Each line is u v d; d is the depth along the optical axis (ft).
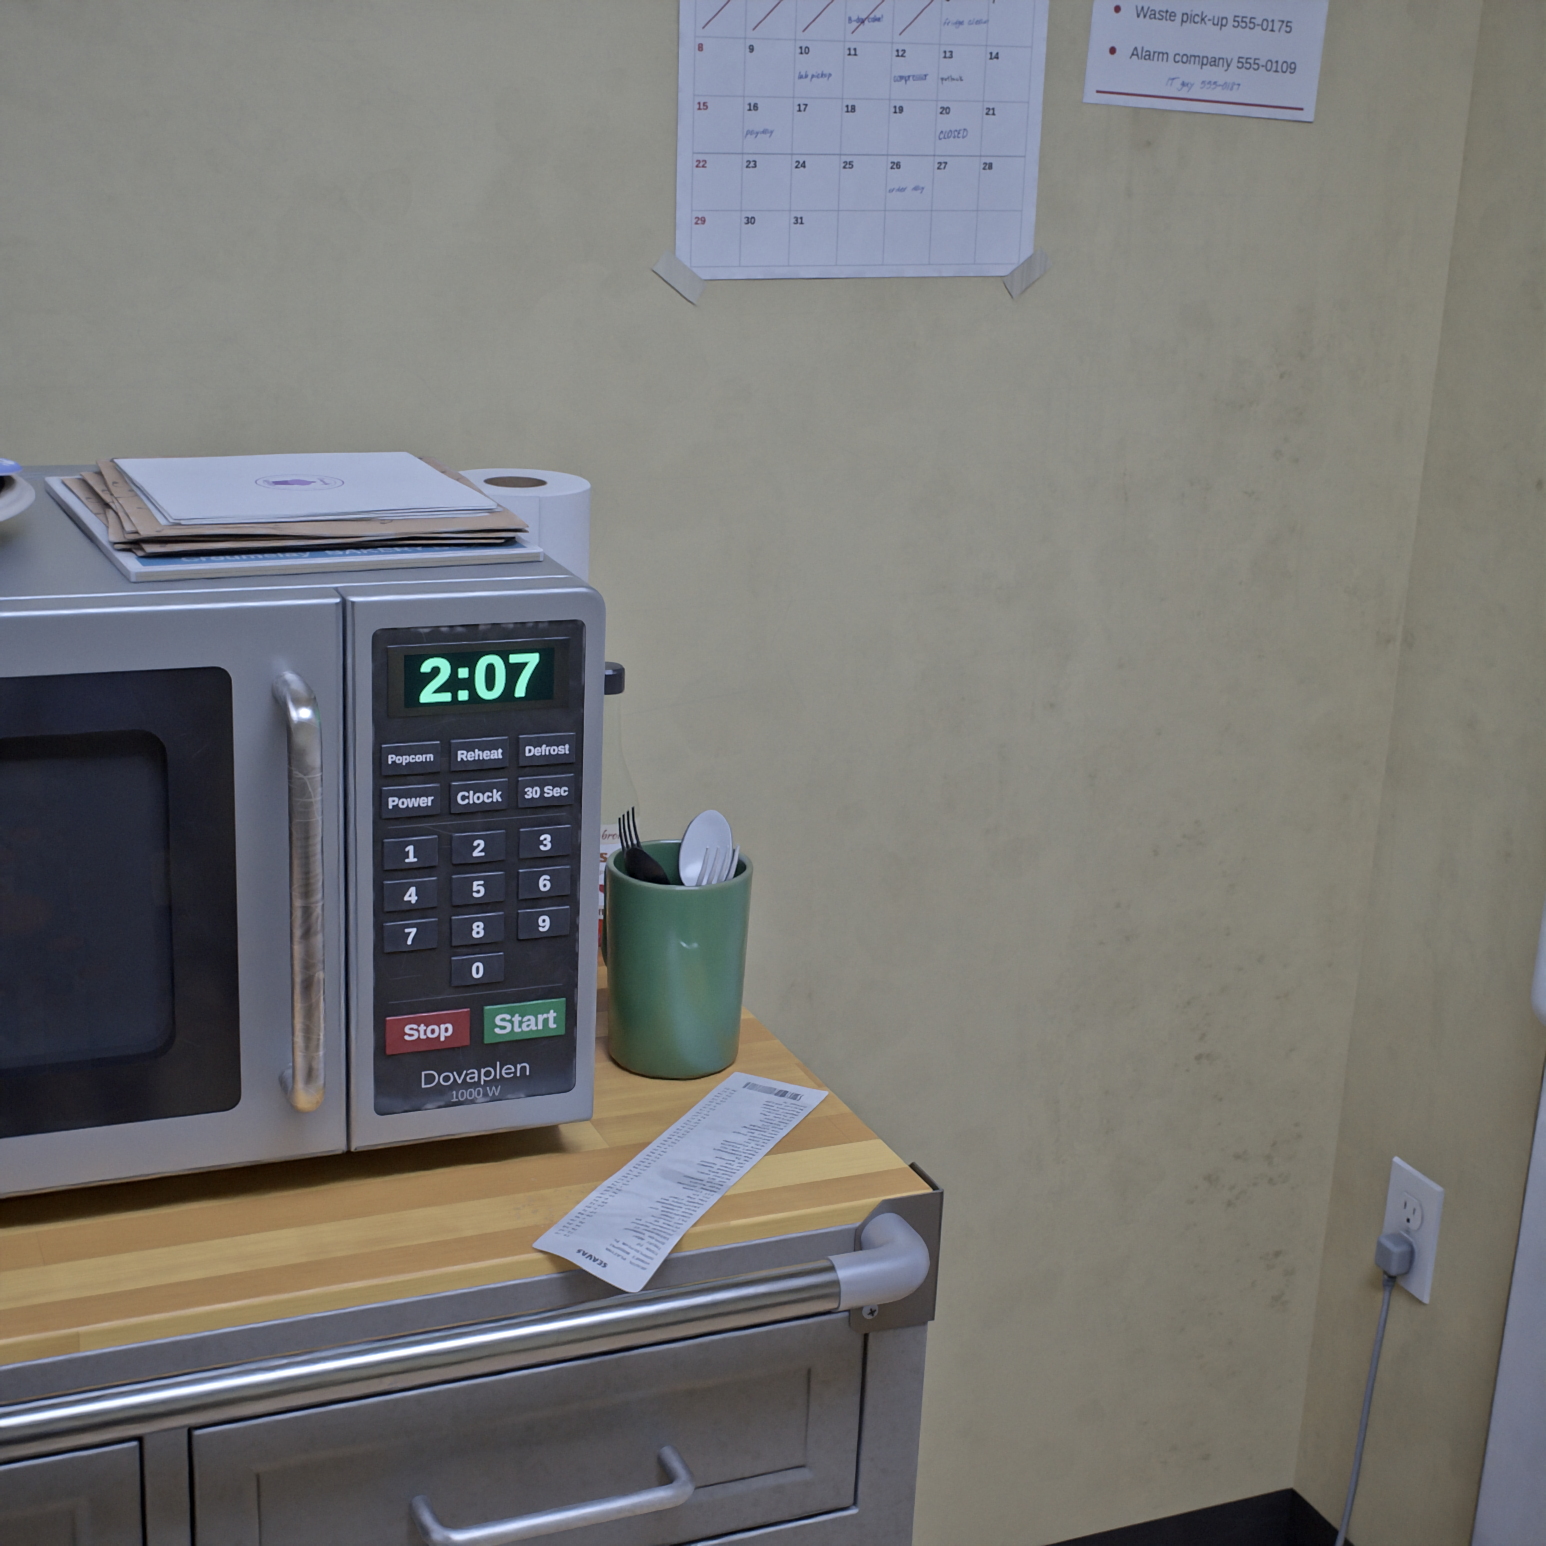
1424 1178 6.958
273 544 3.730
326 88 5.222
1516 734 6.457
